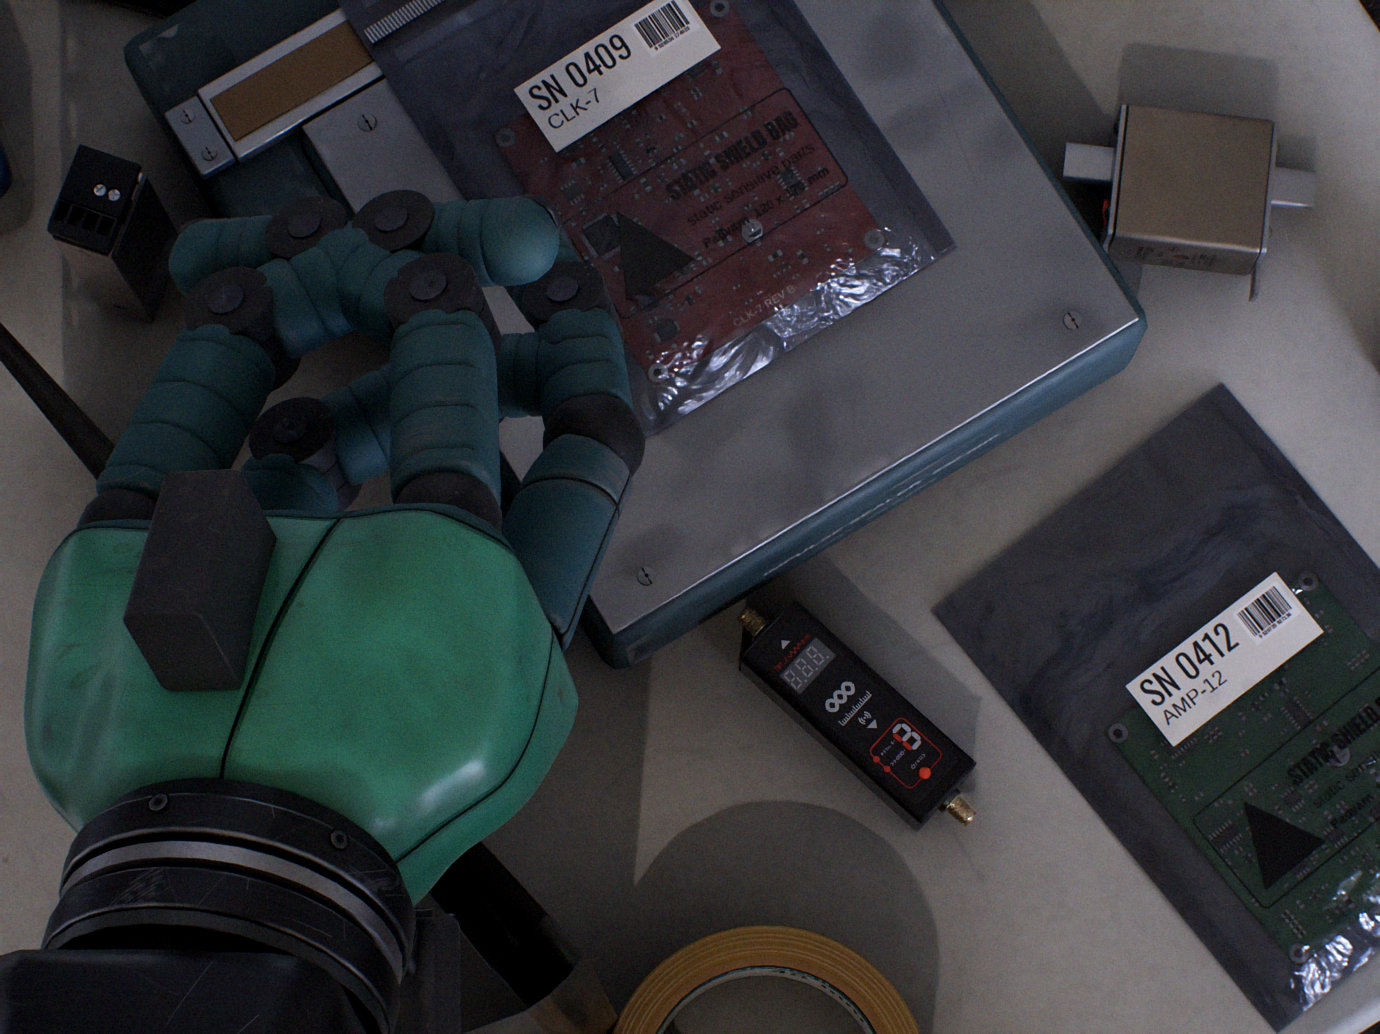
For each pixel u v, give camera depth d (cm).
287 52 111.1
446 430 62.4
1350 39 117.2
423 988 67.1
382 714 59.6
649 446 108.6
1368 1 194.8
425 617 59.9
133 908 57.1
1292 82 116.9
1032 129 116.7
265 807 58.1
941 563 114.1
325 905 57.9
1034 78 117.0
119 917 57.1
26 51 117.6
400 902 59.3
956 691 113.3
